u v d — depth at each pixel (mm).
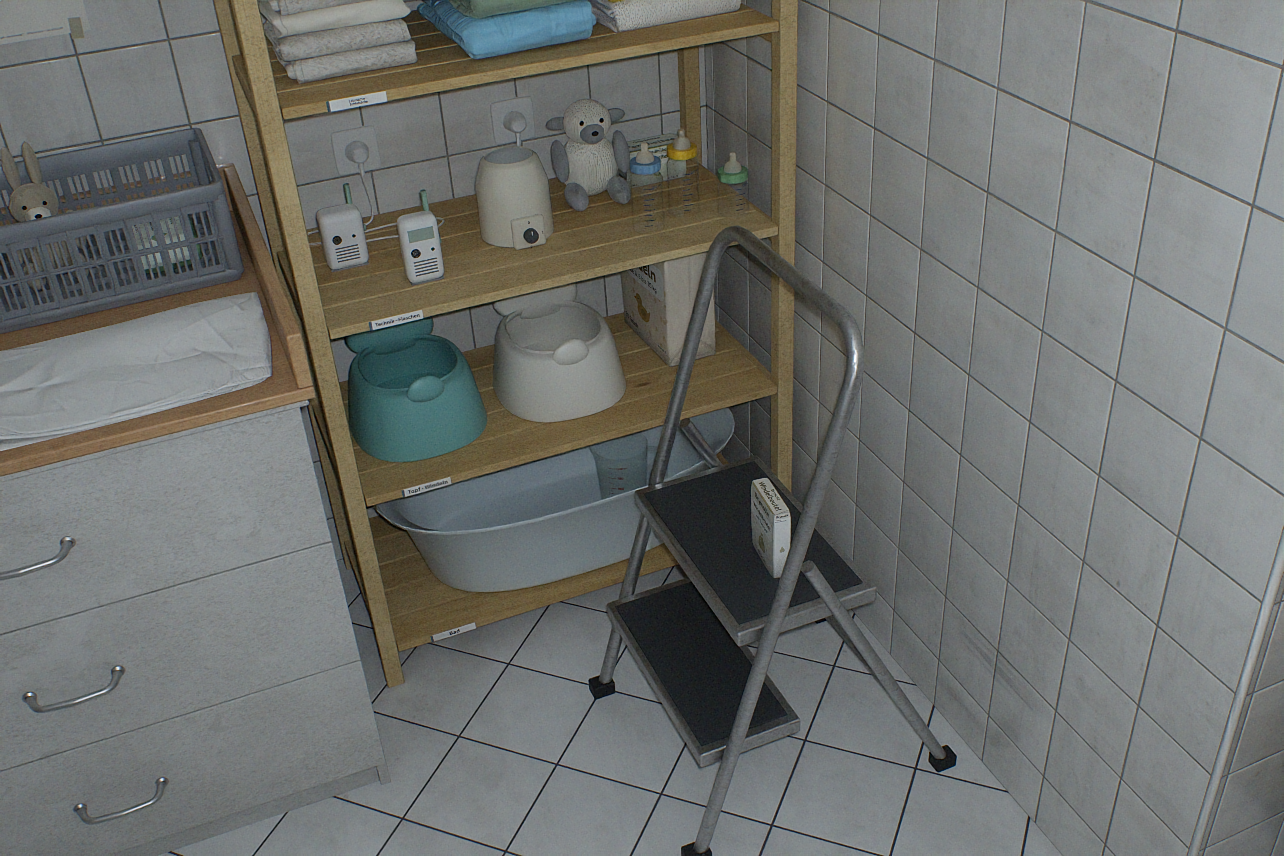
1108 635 1769
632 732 2315
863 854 2062
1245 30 1281
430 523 2673
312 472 1844
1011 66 1647
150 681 1912
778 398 2469
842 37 2022
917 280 2003
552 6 1966
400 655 2520
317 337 2016
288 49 1874
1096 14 1476
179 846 2139
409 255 2108
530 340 2574
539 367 2342
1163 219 1461
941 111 1821
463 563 2439
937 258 1932
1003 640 2038
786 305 2360
